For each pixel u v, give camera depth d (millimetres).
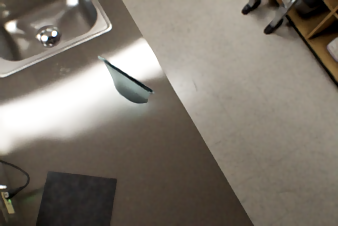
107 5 1134
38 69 1038
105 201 912
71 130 981
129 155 968
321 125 2014
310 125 2009
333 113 2046
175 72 2063
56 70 1041
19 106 994
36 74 1032
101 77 1044
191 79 2055
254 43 2173
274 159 1923
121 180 943
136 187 940
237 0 2278
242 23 2218
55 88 1021
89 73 1046
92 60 1061
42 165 942
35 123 981
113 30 1103
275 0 2273
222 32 2184
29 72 1033
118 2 1141
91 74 1045
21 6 1278
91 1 1135
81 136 977
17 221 848
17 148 953
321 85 2105
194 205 934
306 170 1915
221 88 2049
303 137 1980
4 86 1012
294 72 2122
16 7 1270
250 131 1969
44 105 1001
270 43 2181
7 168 932
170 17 2194
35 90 1015
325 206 1854
